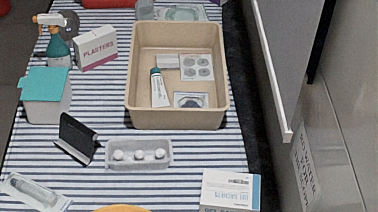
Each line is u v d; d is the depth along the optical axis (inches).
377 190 25.71
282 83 38.74
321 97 35.86
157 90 58.32
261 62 58.65
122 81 60.52
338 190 31.94
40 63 62.51
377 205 25.63
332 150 33.33
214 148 53.32
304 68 32.48
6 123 98.15
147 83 60.20
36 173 49.95
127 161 50.27
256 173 51.11
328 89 34.25
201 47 65.30
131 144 53.33
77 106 57.17
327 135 34.44
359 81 28.51
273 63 41.96
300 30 33.34
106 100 58.05
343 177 31.06
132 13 71.10
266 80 55.80
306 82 38.24
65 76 54.48
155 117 52.88
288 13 36.56
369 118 27.02
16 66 111.00
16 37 118.88
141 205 47.75
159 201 48.17
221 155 52.65
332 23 33.19
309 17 31.14
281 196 48.16
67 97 55.45
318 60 39.33
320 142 36.04
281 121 38.04
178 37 64.21
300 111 41.61
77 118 55.79
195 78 61.12
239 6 73.48
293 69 35.34
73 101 57.74
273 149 52.09
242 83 61.08
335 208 32.42
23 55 113.91
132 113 52.36
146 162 49.10
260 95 59.35
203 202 45.53
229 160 52.20
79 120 55.58
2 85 106.26
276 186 50.44
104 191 48.75
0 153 92.45
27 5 129.19
